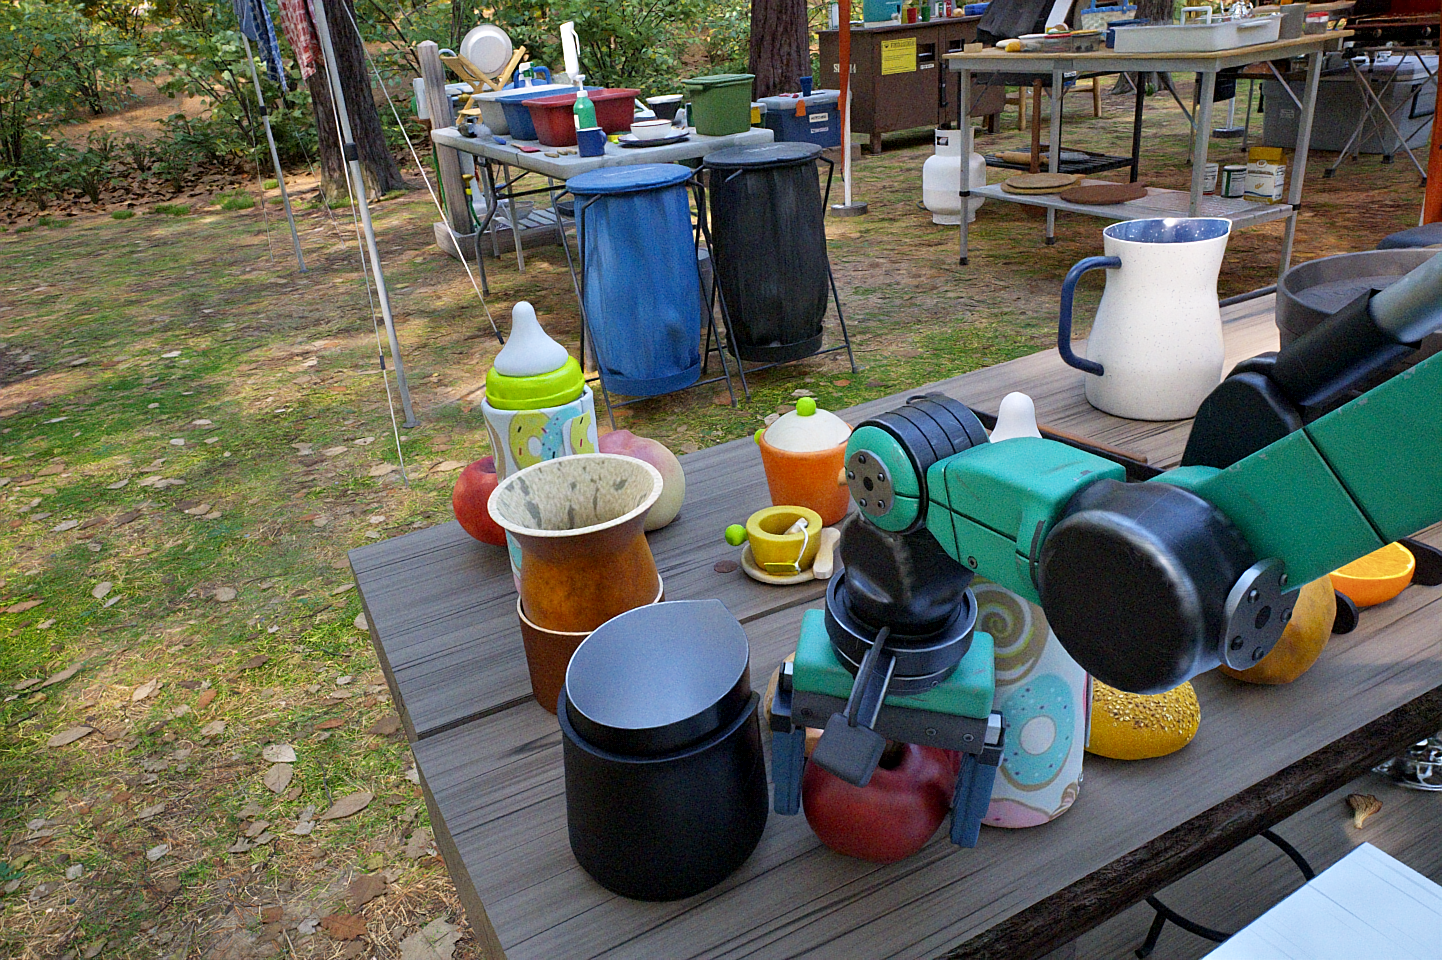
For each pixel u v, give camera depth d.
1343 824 1.044
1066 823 0.489
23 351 4.708
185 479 3.087
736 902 0.466
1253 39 3.172
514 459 0.667
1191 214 3.362
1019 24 4.906
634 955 0.445
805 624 0.420
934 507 0.335
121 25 24.242
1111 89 9.747
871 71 7.278
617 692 0.522
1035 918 0.449
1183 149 6.511
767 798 0.492
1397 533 0.231
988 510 0.313
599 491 0.619
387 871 1.559
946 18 7.573
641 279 2.934
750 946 0.443
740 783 0.461
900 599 0.366
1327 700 0.549
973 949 0.437
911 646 0.372
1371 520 0.235
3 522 2.928
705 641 0.510
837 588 0.406
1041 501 0.292
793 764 0.444
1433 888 0.481
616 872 0.464
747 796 0.467
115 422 3.644
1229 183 3.693
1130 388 0.891
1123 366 0.887
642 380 3.060
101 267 6.452
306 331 4.537
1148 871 0.475
